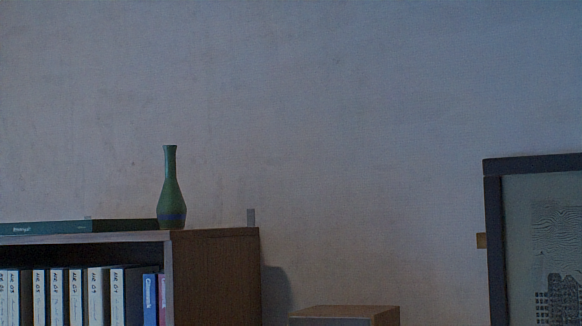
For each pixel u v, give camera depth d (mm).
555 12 1592
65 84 2084
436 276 1667
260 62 1855
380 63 1736
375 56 1742
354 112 1756
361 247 1736
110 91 2025
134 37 2002
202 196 1903
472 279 1636
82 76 2062
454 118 1666
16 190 2136
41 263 1923
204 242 1562
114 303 1528
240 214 1860
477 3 1656
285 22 1833
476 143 1645
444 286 1659
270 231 1826
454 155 1662
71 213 2058
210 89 1906
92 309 1538
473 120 1649
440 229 1668
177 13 1953
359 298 1733
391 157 1717
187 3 1943
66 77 2083
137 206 1977
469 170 1648
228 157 1879
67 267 1603
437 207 1672
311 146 1794
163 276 1496
